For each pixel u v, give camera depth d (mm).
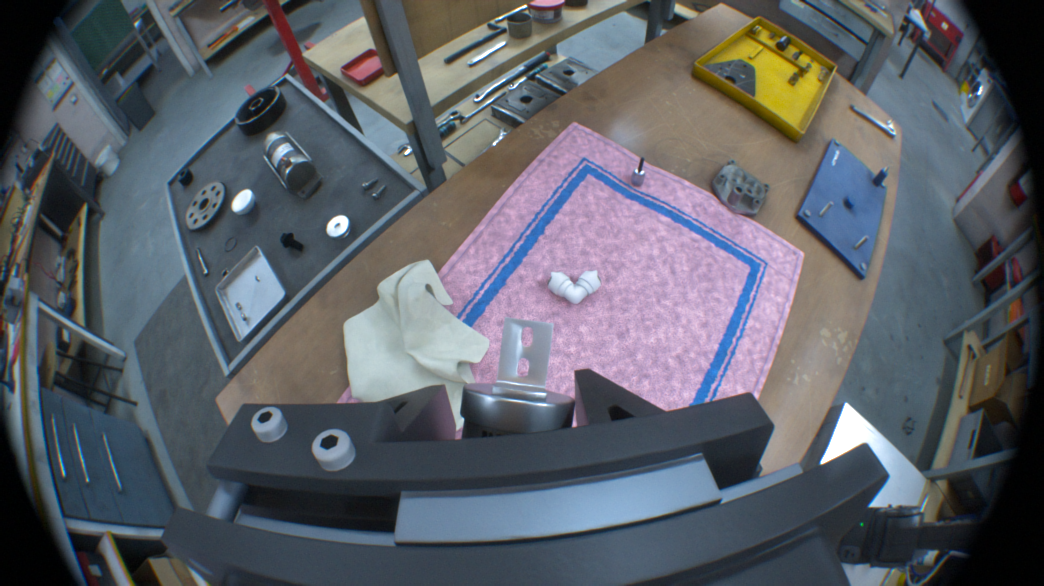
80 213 1761
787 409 389
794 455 364
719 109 597
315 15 2755
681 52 675
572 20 738
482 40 704
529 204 526
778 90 620
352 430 55
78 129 1793
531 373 101
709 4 2028
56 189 1502
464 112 1299
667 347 433
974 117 1709
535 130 590
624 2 781
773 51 681
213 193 644
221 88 2436
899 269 1360
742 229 483
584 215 513
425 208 541
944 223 1444
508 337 102
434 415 88
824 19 1190
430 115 621
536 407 88
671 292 460
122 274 1716
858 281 446
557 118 599
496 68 677
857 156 548
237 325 529
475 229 516
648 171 538
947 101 2110
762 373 408
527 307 466
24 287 653
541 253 494
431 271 478
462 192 548
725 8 780
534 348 102
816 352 413
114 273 1733
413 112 600
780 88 623
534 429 88
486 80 682
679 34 707
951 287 1266
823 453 460
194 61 2652
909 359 1169
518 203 528
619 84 630
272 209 624
